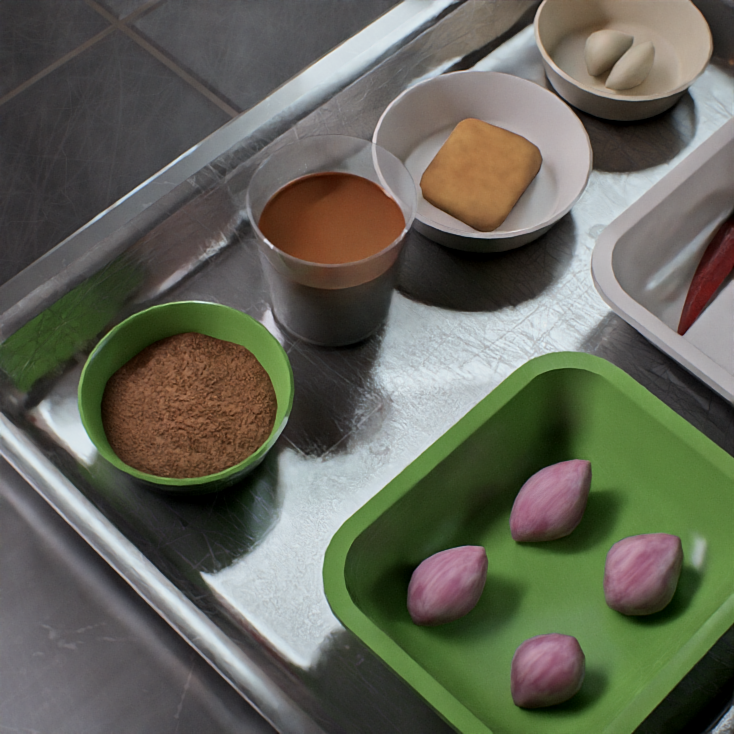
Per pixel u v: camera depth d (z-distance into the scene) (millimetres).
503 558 469
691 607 455
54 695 449
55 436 495
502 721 437
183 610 442
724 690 446
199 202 527
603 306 527
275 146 541
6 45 865
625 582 448
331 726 439
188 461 474
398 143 551
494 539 472
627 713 415
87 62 858
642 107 556
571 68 582
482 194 531
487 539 472
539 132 558
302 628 461
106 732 443
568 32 592
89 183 809
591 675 448
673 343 479
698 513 470
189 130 830
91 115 836
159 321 496
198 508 483
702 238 534
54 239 789
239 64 858
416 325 522
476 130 543
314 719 427
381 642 426
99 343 485
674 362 515
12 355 497
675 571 453
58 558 474
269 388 490
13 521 481
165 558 469
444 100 558
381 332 520
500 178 534
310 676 453
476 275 533
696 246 533
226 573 471
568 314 525
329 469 491
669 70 583
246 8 882
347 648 458
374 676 453
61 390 506
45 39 867
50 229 792
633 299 489
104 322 517
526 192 548
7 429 474
